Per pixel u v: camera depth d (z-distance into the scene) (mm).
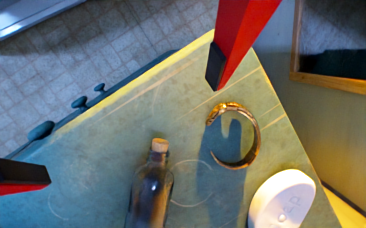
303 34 640
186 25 1017
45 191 245
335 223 301
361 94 464
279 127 262
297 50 665
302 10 639
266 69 865
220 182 268
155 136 247
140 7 980
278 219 258
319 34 580
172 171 258
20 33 945
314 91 617
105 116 236
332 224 301
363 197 481
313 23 599
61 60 986
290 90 723
